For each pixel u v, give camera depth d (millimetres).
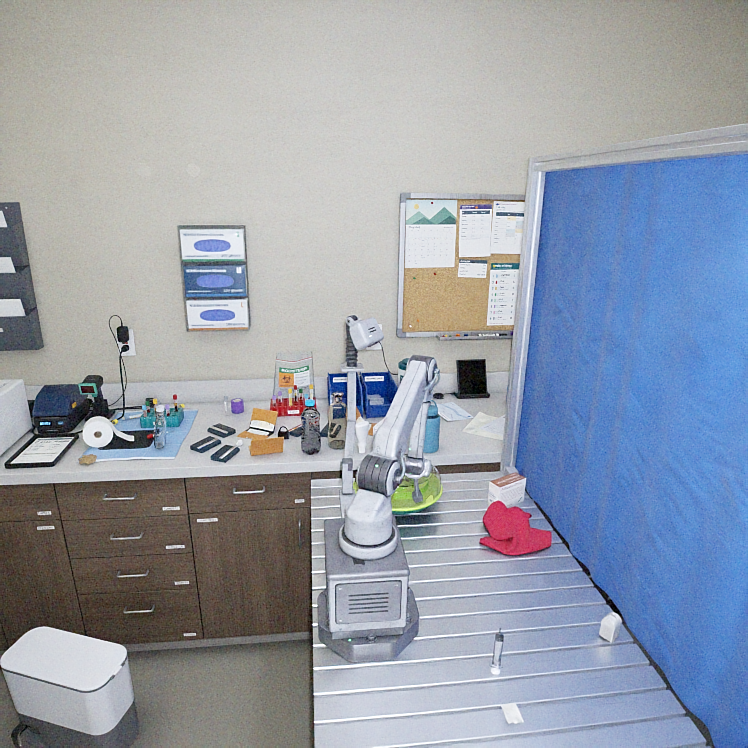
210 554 1941
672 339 1036
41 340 2198
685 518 1005
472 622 1210
